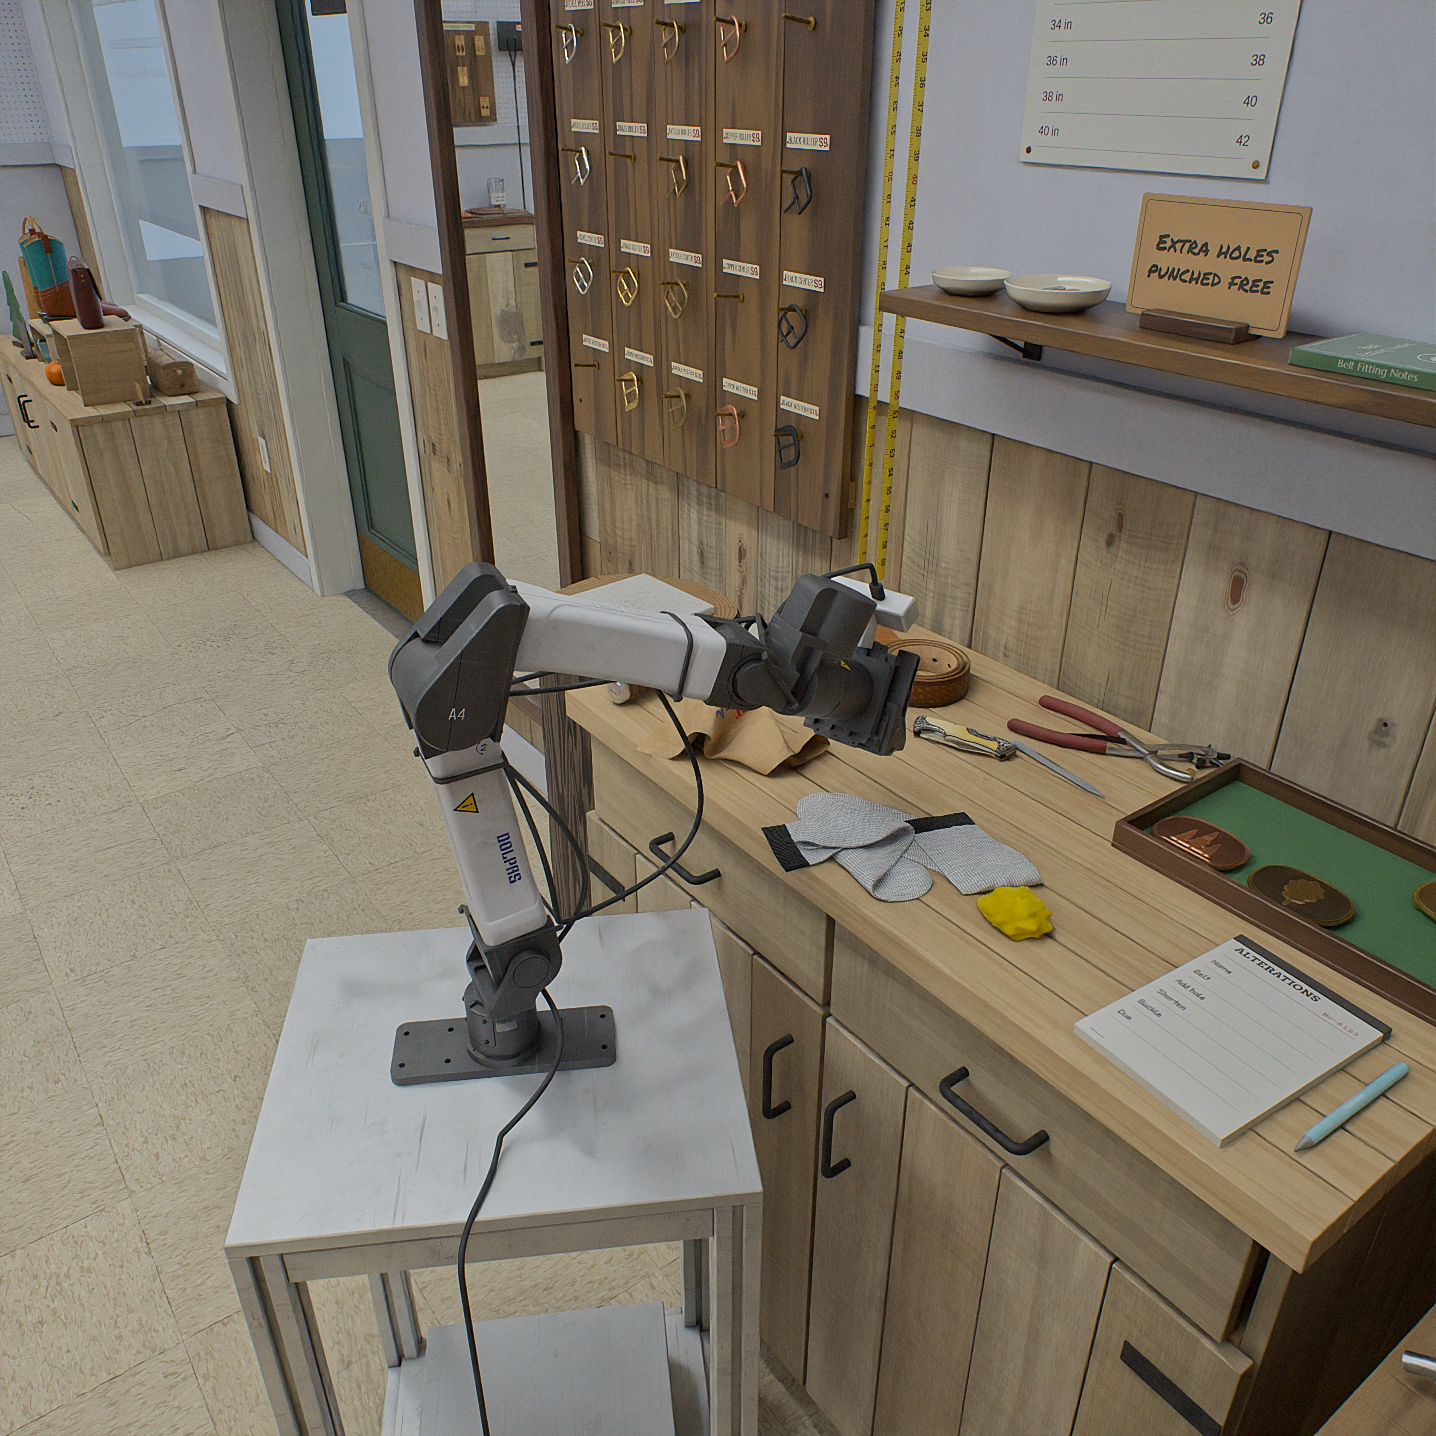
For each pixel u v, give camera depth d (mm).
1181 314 1144
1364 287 1090
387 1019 1134
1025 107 1317
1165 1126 883
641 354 2006
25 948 2457
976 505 1550
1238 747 1337
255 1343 975
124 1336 1707
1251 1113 882
